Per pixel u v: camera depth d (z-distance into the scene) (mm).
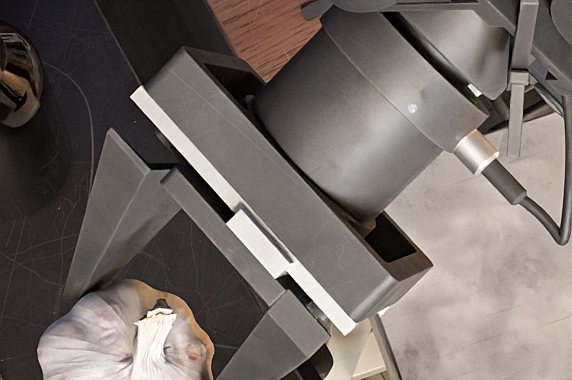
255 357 468
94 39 802
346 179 458
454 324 819
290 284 456
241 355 473
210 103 460
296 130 458
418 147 462
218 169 458
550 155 856
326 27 465
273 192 454
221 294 756
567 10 410
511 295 826
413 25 451
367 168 458
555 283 830
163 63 1239
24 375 737
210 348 528
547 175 852
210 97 460
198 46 1020
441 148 471
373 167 459
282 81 470
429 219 839
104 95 791
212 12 857
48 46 799
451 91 452
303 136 457
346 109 454
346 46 456
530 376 811
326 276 448
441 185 847
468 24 449
